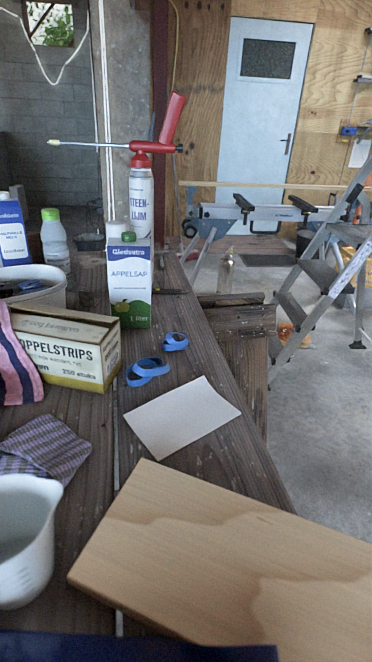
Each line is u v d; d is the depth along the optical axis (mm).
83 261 1181
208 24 3463
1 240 949
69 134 5199
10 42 4592
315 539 413
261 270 3662
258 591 365
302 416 1883
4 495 383
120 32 3043
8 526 401
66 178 5494
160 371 662
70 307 905
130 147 874
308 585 372
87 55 4757
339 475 1579
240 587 367
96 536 405
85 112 5084
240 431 573
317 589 369
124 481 487
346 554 400
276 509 442
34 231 4455
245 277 3483
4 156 5050
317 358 2349
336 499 1478
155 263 1195
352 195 1929
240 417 600
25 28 4590
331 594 365
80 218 5081
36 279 892
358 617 349
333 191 4462
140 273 762
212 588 365
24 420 573
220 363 729
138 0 3057
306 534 417
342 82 3859
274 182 4349
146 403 602
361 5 3536
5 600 339
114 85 3231
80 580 366
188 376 688
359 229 1897
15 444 505
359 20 3596
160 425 575
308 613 350
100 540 401
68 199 5653
